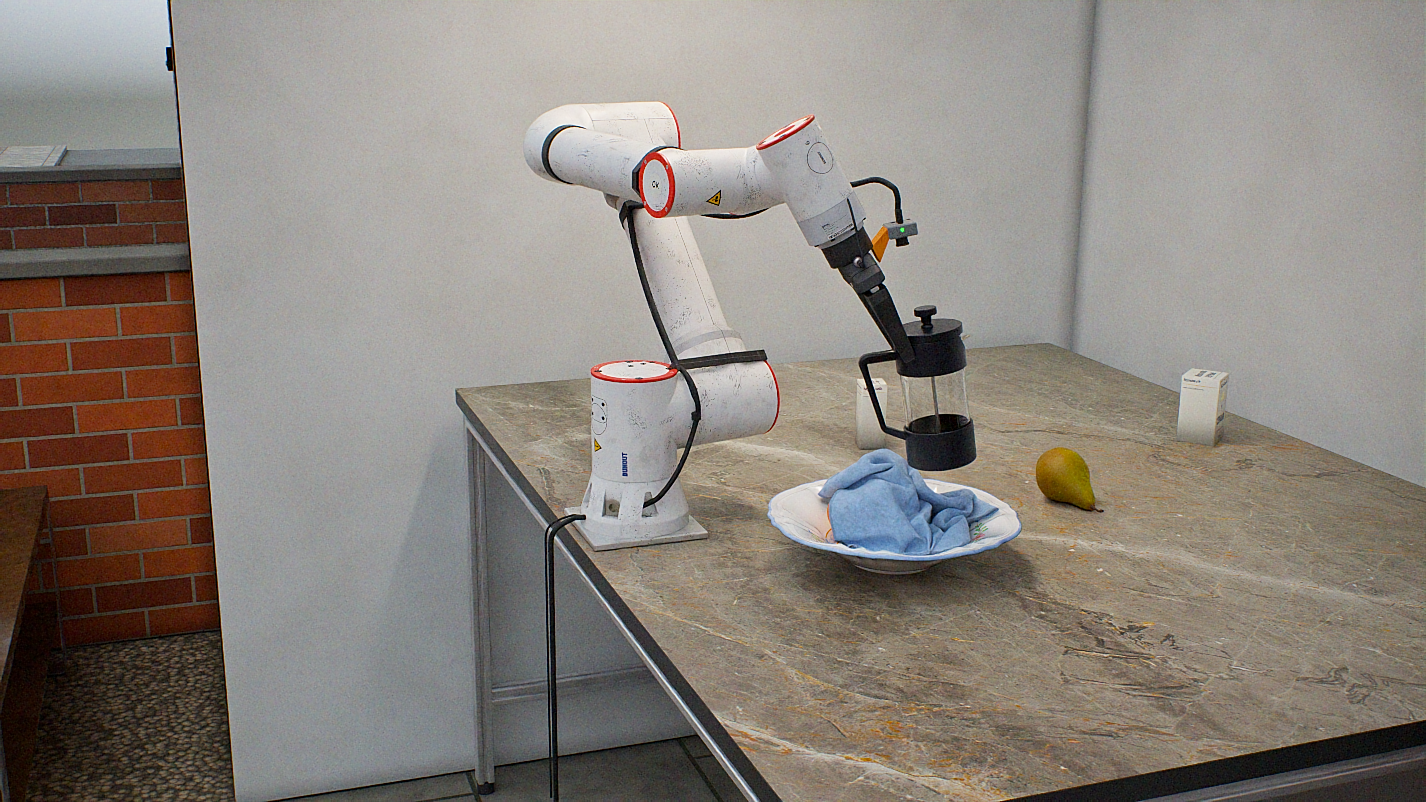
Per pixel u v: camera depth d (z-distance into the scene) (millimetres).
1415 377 2389
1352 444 2531
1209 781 1467
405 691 3002
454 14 2713
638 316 2969
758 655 1685
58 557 3592
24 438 3501
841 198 1808
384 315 2804
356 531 2888
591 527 2041
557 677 3015
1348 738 1517
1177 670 1658
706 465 2369
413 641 2981
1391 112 2393
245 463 2787
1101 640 1734
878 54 3000
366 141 2716
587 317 2935
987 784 1413
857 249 1831
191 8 2567
